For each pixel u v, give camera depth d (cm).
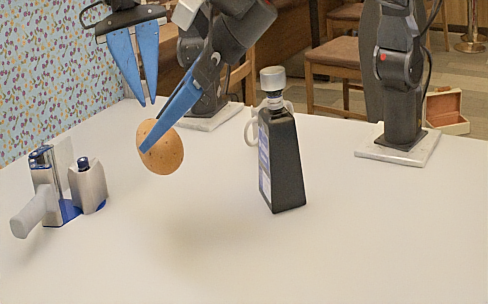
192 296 67.6
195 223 83.6
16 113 117.1
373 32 249.9
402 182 85.8
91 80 136.4
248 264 72.3
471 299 58.6
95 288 71.2
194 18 67.6
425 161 89.6
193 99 64.6
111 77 142.4
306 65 291.9
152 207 89.9
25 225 77.2
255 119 99.9
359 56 255.8
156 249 78.3
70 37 128.6
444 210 76.5
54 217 86.9
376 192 84.3
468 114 314.2
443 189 81.8
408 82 89.5
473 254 66.0
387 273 66.1
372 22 248.8
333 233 76.0
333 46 294.8
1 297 70.8
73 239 83.5
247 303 65.1
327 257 71.2
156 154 72.8
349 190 86.1
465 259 65.4
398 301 61.0
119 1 84.8
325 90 384.1
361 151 95.4
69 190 99.8
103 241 82.0
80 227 86.7
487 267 63.0
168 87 341.2
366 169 91.6
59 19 124.9
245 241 77.4
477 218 73.0
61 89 128.2
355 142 101.9
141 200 92.6
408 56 88.1
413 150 92.8
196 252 76.4
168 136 73.8
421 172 87.8
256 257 73.5
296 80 412.9
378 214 78.5
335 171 92.6
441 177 85.3
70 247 81.4
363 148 96.3
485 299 58.0
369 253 70.4
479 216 73.4
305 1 477.4
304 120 115.0
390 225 75.5
